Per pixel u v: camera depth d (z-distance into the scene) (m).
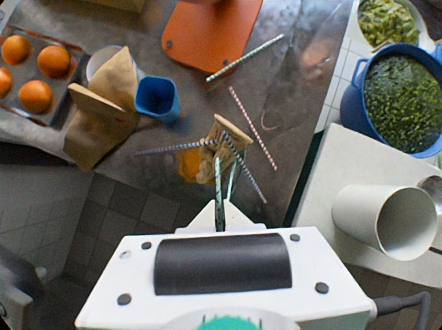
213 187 0.467
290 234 0.131
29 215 0.899
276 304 0.088
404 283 1.354
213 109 0.475
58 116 0.469
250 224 0.158
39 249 1.031
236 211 0.185
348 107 0.615
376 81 0.539
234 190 0.468
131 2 0.448
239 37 0.468
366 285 1.349
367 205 0.353
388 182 0.475
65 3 0.482
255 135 0.470
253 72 0.481
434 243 0.470
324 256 0.114
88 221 1.338
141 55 0.478
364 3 0.738
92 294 0.094
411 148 0.544
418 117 0.528
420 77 0.536
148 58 0.478
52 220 1.076
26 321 0.492
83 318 0.081
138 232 1.341
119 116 0.415
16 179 0.777
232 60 0.465
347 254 0.466
